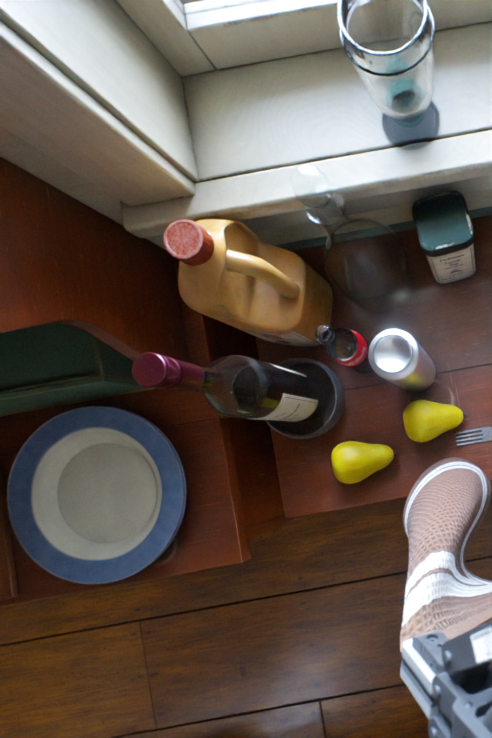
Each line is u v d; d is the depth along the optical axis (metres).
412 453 0.666
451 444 0.667
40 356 0.550
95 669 1.469
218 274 0.456
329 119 0.494
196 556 0.623
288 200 0.494
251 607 1.474
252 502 0.706
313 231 0.647
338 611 1.473
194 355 0.630
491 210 0.668
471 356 0.670
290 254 0.561
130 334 0.529
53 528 0.601
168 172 0.451
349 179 0.492
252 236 0.533
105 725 1.465
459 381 0.669
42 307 0.426
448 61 0.495
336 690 1.467
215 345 0.651
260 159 0.493
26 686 1.468
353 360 0.569
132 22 0.427
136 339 0.537
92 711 1.466
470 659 0.154
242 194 0.492
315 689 1.467
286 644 1.470
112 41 0.395
